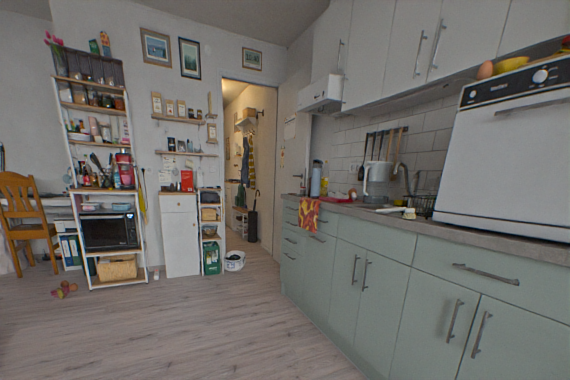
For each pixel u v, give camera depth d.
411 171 1.739
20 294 2.537
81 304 2.392
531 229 0.819
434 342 1.132
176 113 2.876
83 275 3.026
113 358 1.732
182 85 2.828
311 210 1.911
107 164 2.675
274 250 3.796
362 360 1.673
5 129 3.054
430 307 1.135
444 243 1.055
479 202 0.932
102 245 2.578
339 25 1.858
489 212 0.907
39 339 1.900
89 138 2.497
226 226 6.036
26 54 2.963
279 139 3.320
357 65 1.724
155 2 2.473
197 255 3.052
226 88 4.791
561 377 0.785
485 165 0.908
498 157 0.874
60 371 1.613
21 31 2.905
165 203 2.745
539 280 0.807
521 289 0.847
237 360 1.763
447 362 1.087
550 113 0.762
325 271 1.884
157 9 2.561
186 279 3.032
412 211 1.172
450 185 1.017
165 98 2.795
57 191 3.385
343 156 2.371
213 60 2.886
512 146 0.841
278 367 1.714
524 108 0.780
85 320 2.147
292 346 1.930
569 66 0.719
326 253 1.853
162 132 2.870
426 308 1.153
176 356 1.775
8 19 2.845
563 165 0.746
